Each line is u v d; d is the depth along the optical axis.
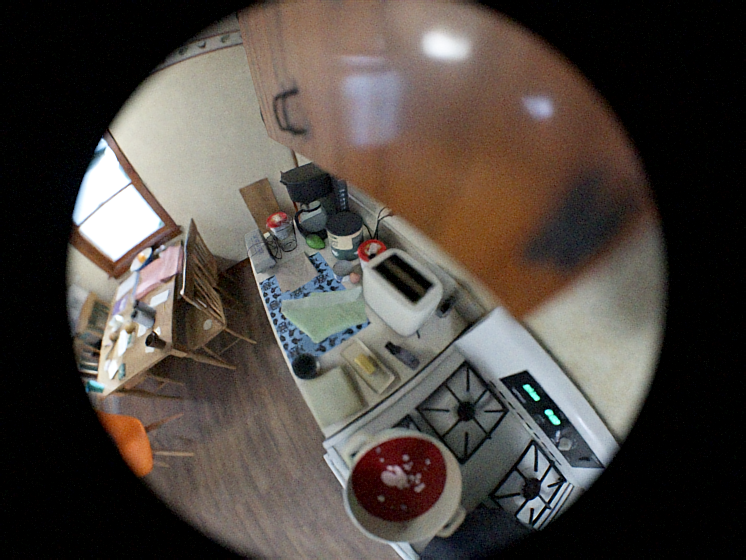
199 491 0.666
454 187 0.121
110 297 0.954
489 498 0.286
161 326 0.744
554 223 0.071
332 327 0.590
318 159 0.297
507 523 0.173
